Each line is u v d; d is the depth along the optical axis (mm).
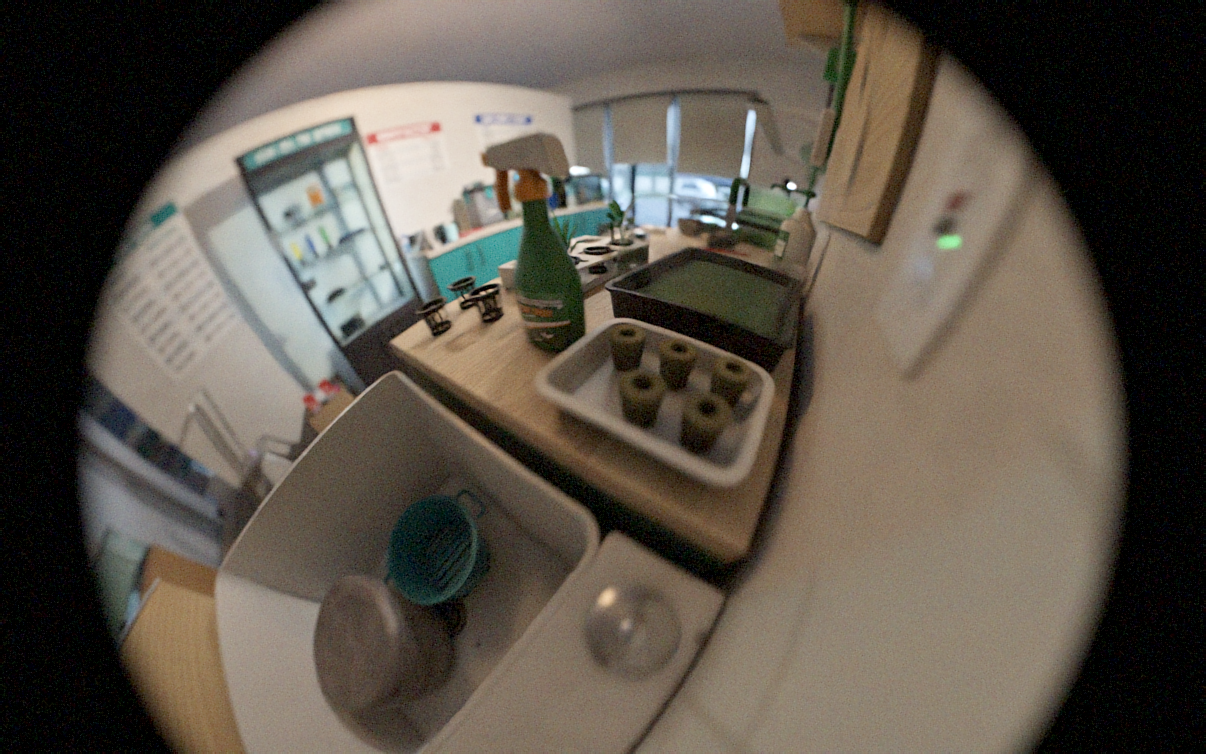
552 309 235
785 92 760
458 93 675
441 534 501
